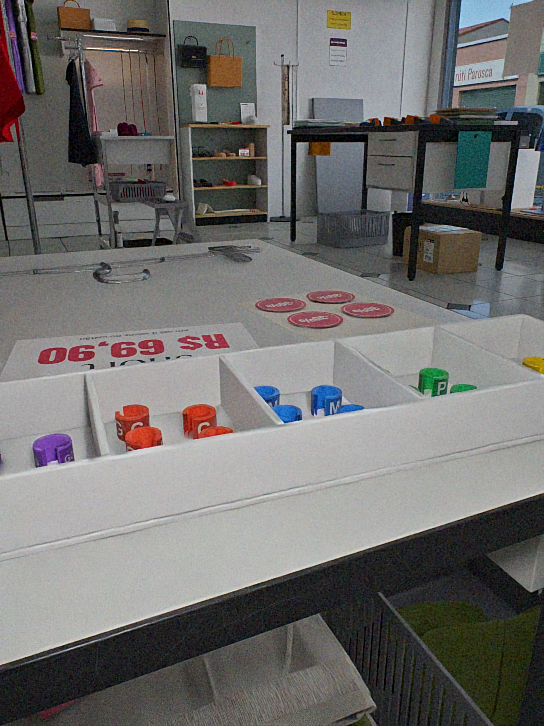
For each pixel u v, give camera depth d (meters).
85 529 0.184
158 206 3.241
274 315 0.428
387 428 0.216
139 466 0.184
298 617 0.178
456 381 0.294
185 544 0.185
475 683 0.768
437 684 0.599
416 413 0.218
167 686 0.508
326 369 0.290
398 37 6.188
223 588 0.167
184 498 0.194
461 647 0.813
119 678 0.157
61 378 0.244
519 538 0.212
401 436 0.219
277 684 0.504
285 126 5.993
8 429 0.243
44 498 0.176
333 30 5.880
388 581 0.190
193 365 0.264
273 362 0.278
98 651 0.151
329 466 0.212
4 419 0.241
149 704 0.493
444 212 5.573
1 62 1.776
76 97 3.461
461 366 0.289
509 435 0.241
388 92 6.343
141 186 3.644
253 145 5.652
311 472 0.209
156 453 0.184
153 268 0.593
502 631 0.798
